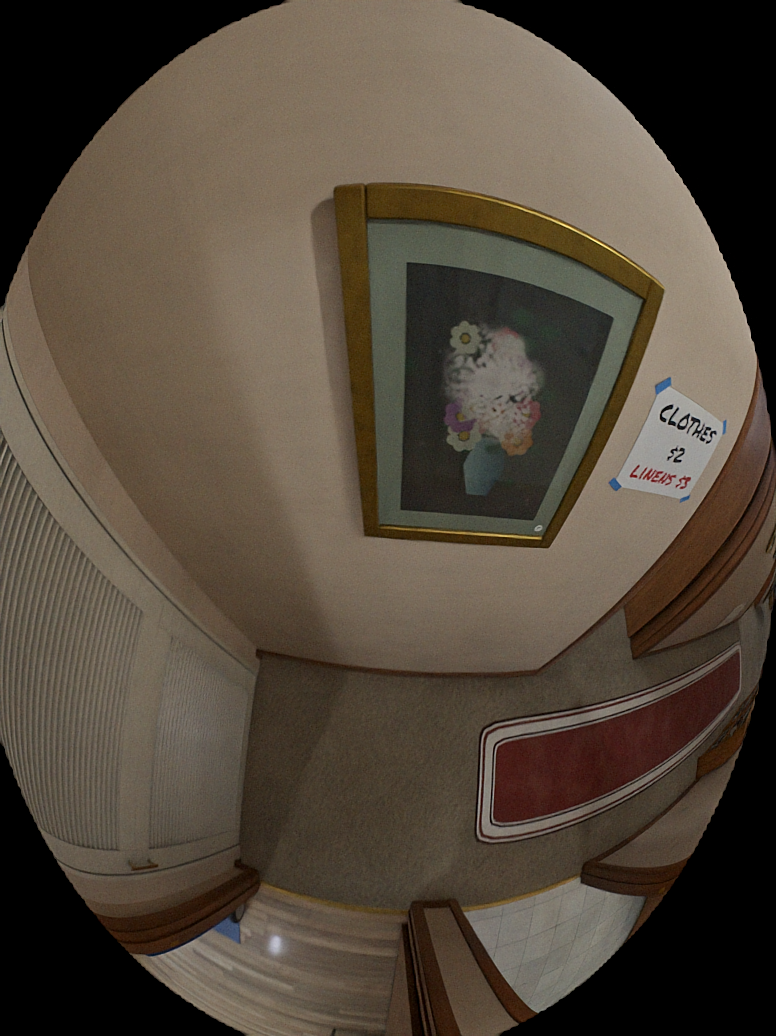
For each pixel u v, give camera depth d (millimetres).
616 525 632
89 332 363
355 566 894
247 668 1696
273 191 267
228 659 1460
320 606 1145
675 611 1214
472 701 1705
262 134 210
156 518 838
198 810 1020
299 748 1631
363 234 286
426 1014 334
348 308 355
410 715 1699
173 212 260
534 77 113
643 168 117
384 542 790
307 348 435
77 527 547
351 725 1689
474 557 800
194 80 115
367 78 165
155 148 175
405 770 1561
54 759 327
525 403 421
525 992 603
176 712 990
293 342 428
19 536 326
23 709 253
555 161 191
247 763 1579
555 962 698
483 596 962
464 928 837
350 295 342
